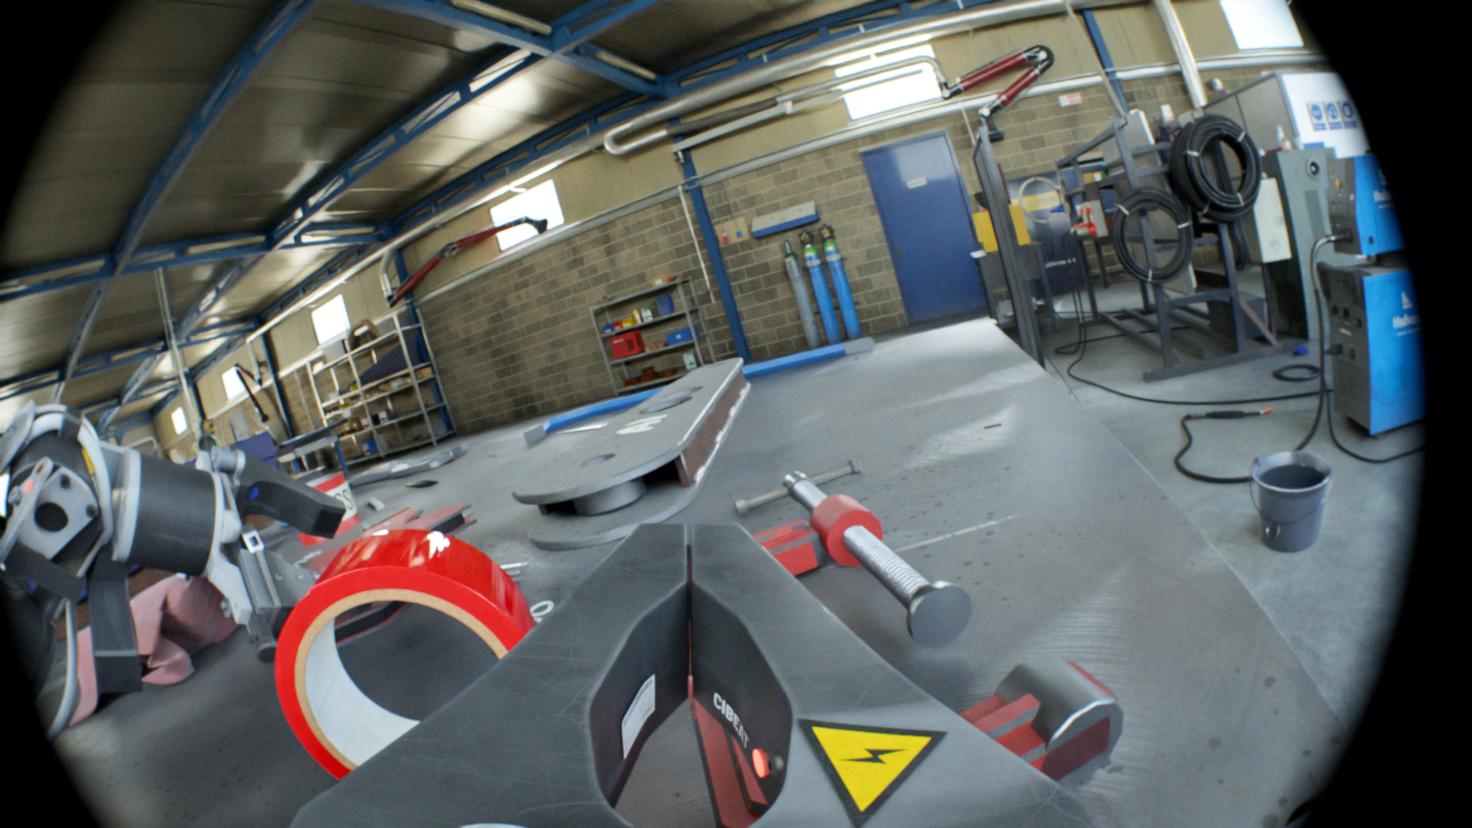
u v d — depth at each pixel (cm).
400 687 30.6
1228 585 17.6
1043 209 752.3
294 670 17.6
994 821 5.1
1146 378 319.7
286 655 17.5
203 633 41.6
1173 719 13.6
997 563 26.7
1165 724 13.6
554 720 6.9
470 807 5.5
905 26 709.3
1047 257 764.2
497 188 1011.1
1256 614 15.3
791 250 893.5
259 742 26.2
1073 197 756.7
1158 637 17.2
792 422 66.3
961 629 21.9
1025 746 13.0
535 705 7.1
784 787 5.9
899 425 53.3
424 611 41.5
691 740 21.4
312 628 17.8
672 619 9.8
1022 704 14.1
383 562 18.8
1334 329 165.8
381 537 21.8
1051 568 24.5
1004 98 691.2
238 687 33.9
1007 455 38.7
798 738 6.6
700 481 52.5
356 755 19.0
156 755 24.8
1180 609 17.9
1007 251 296.8
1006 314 593.3
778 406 76.5
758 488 48.4
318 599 17.8
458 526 48.3
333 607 18.0
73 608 20.0
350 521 80.0
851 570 31.0
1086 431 37.7
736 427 71.9
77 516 17.7
